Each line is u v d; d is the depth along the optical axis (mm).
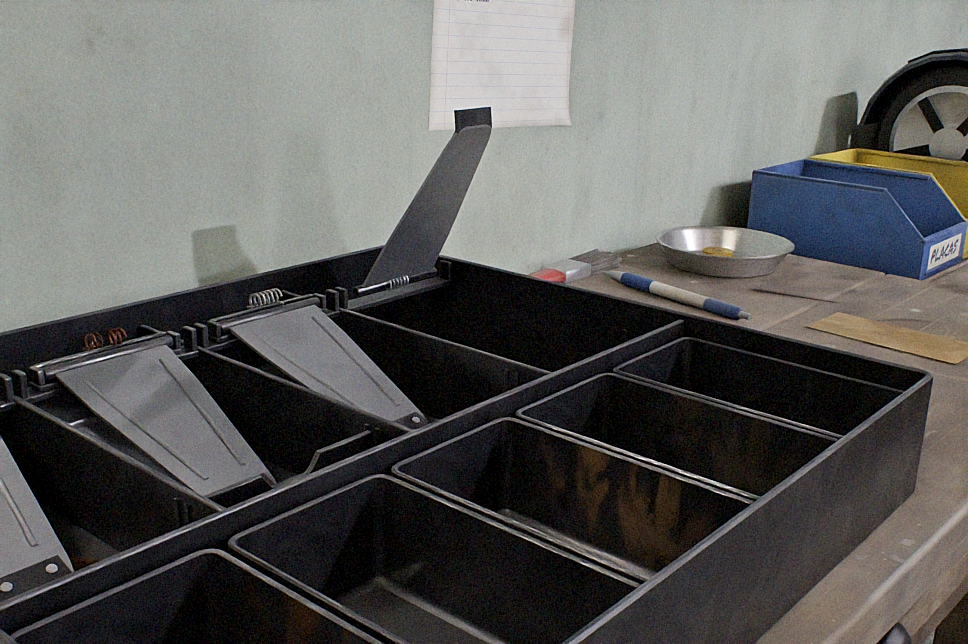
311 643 295
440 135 714
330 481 360
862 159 1131
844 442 383
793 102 1086
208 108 576
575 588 322
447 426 403
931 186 972
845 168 1021
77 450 407
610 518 398
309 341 523
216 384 497
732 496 362
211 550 320
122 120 540
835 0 1106
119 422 434
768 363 499
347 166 659
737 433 436
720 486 369
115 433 509
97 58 523
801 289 793
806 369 487
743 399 512
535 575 332
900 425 430
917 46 1298
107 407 440
